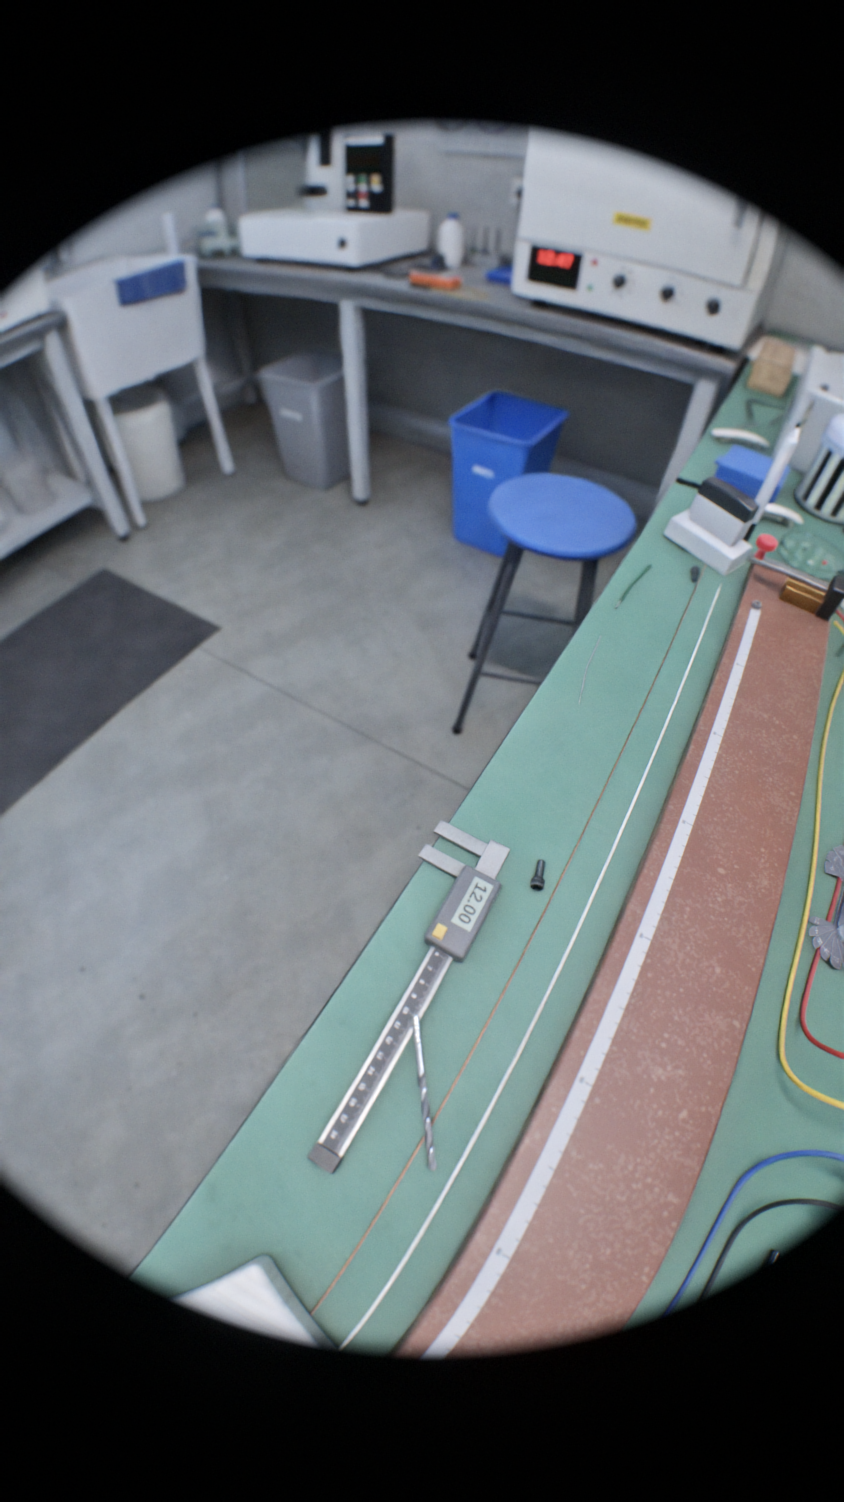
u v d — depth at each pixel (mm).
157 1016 1016
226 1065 973
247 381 2556
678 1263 250
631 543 2050
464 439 1668
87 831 1245
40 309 1305
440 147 1473
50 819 1258
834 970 353
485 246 1608
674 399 1765
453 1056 319
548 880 389
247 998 1049
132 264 1706
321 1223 262
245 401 2651
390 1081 309
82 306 1363
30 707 1454
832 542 689
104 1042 977
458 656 1643
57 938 1090
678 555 641
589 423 1983
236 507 2094
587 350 1323
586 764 451
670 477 1438
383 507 2123
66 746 1381
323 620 1714
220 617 1705
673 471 1422
